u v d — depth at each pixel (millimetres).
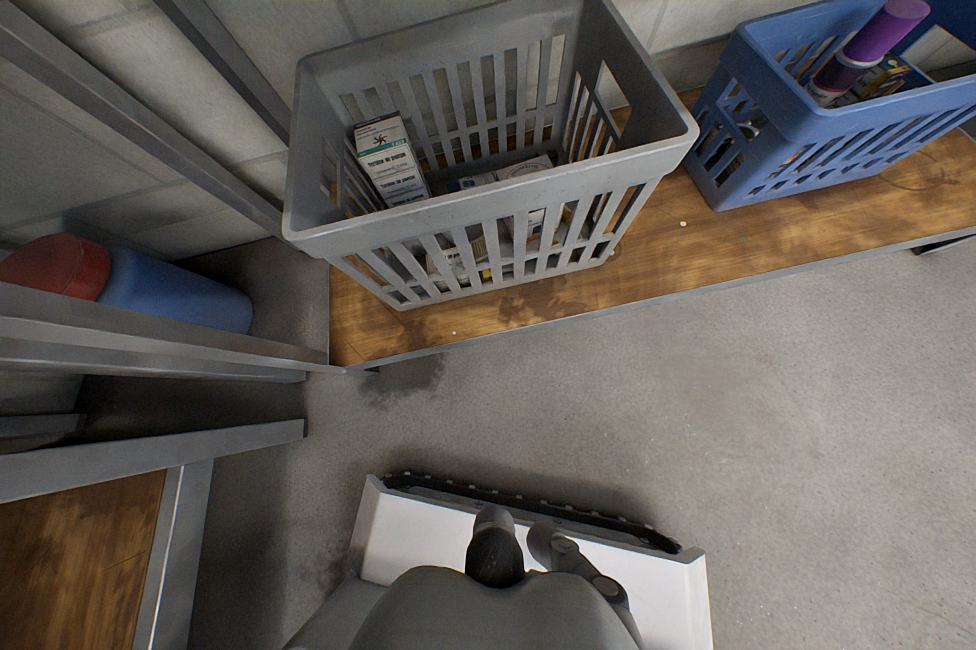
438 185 532
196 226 628
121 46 342
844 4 346
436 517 340
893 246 401
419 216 236
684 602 287
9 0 294
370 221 231
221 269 694
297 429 503
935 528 377
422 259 478
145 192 527
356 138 370
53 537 326
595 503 434
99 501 333
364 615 280
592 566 107
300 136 285
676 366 486
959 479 390
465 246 306
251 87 405
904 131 346
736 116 480
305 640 246
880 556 374
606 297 423
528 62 448
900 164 436
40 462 232
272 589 448
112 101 338
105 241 617
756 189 434
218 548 479
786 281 512
